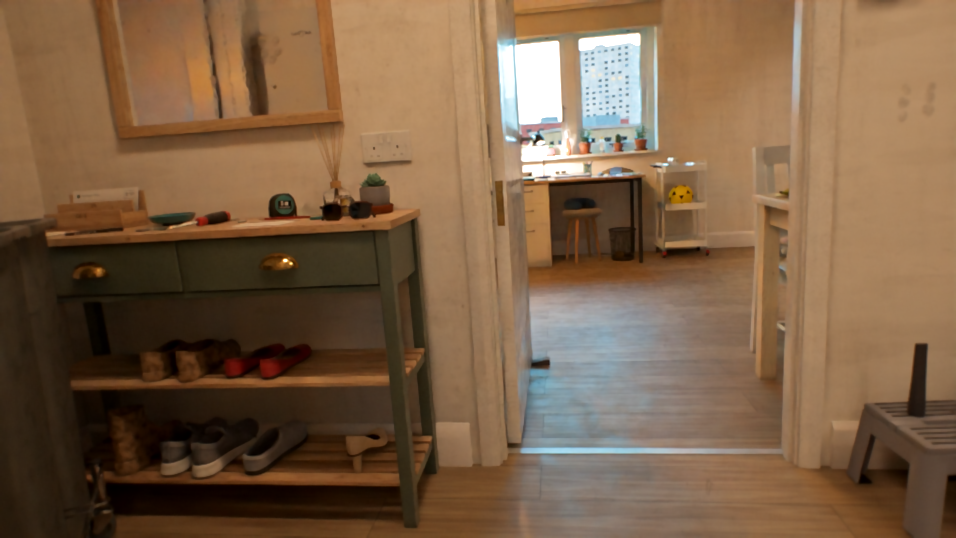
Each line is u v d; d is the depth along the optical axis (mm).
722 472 1671
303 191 1714
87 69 1728
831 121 1480
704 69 4994
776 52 4896
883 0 1428
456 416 1790
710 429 1927
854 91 1475
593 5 4959
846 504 1489
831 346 1604
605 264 4833
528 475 1725
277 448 1638
